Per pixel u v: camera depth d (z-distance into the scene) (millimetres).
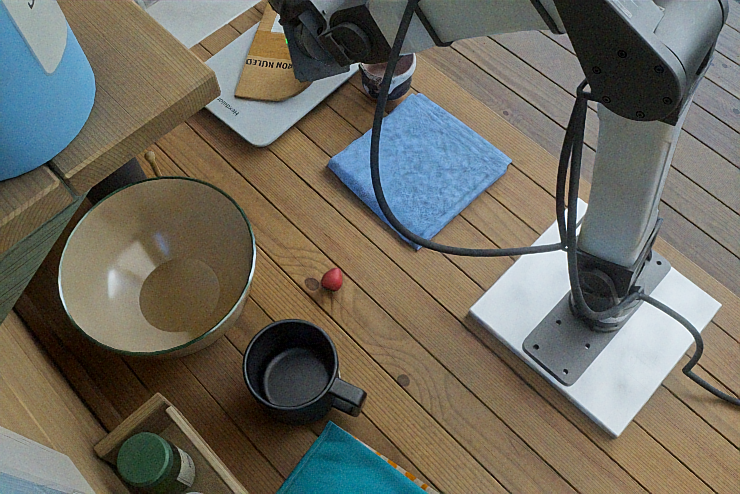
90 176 377
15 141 343
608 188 554
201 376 744
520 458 698
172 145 888
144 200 762
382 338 761
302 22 622
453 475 691
